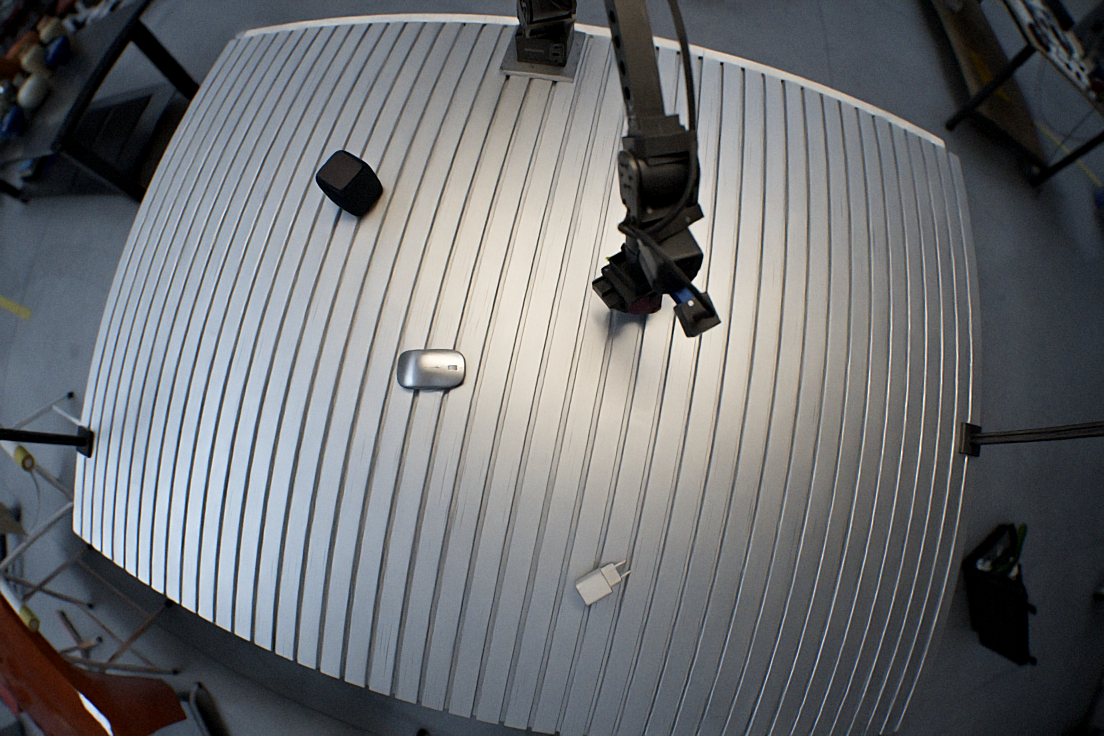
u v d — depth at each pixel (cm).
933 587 64.2
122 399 69.4
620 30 36.4
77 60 100.0
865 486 67.3
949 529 65.8
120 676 78.4
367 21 82.1
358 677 62.8
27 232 171.3
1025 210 169.9
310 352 70.6
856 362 70.3
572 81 77.3
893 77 179.7
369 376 70.0
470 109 77.3
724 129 76.6
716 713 61.9
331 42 80.9
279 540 66.1
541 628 64.5
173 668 137.2
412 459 68.2
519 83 78.0
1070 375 156.0
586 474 69.1
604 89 78.0
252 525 66.4
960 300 72.2
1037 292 162.6
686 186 45.2
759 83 78.6
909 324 71.3
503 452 68.4
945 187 76.0
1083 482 147.1
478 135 76.2
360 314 71.5
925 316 71.7
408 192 74.6
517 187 74.6
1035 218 169.5
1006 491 148.3
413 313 71.4
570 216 73.8
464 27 80.7
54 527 144.5
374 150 76.0
